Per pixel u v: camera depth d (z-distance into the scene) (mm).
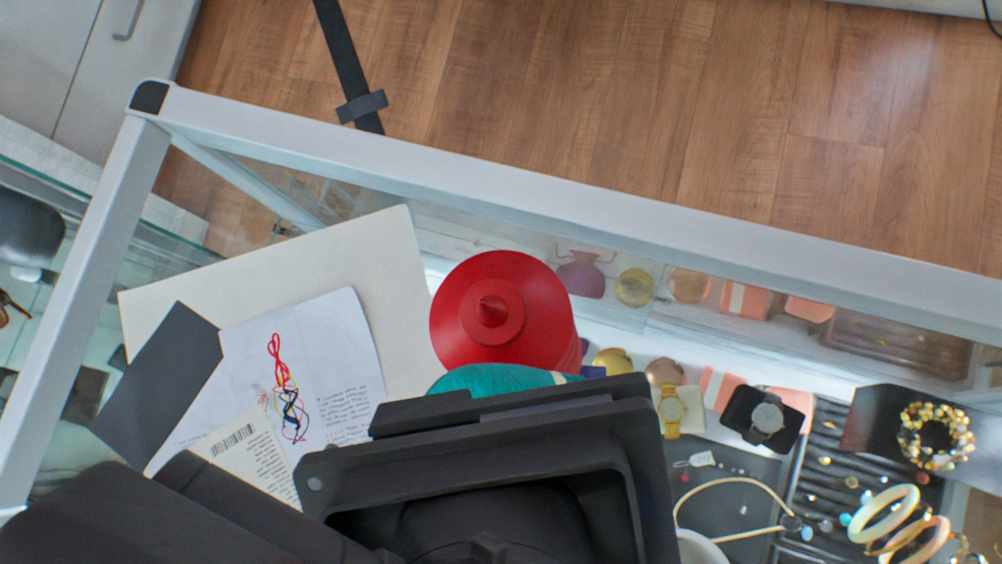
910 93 1451
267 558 107
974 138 1413
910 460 660
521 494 181
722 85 1517
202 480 120
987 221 1377
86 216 646
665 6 1575
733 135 1490
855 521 674
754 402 746
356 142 619
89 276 644
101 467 104
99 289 660
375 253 595
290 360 586
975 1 1412
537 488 187
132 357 607
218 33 1745
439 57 1637
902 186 1415
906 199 1409
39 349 625
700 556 496
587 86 1565
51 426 648
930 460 653
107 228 649
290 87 1682
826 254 538
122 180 651
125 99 1515
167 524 99
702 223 557
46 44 1302
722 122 1500
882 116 1450
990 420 668
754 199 1455
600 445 185
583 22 1598
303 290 598
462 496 180
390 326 580
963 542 614
